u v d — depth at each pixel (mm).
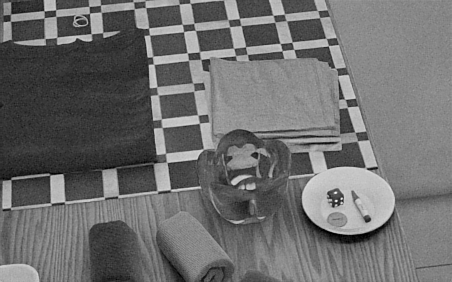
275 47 1672
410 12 2366
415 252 2600
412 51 2433
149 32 1704
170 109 1585
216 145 1524
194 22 1718
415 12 2368
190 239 1348
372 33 2389
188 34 1699
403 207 2697
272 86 1592
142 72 1609
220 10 1737
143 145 1506
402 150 2614
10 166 1491
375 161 1503
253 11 1733
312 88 1587
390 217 1437
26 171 1493
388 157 2622
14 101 1588
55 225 1443
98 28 1714
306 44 1675
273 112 1555
